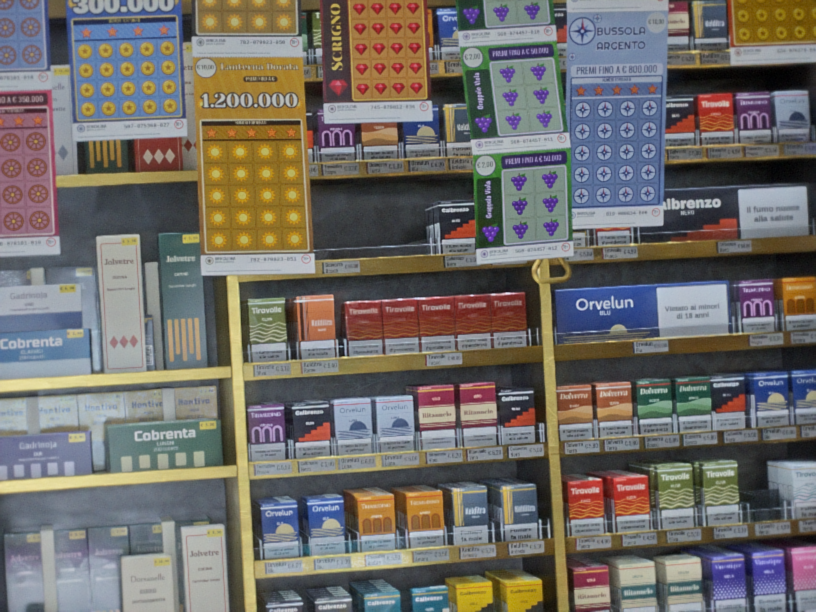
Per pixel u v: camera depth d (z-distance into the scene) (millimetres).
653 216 1871
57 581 3024
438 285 3220
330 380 3187
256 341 2958
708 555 3099
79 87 1755
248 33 1762
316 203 3189
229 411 3018
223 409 3127
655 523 3103
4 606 3113
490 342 3021
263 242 1717
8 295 2895
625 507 3050
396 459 2967
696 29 3085
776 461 3191
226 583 2945
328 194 3193
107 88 1760
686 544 3283
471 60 1795
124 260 2929
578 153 1843
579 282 3261
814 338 3083
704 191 3083
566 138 1796
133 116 1768
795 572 3122
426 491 3009
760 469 3308
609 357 3025
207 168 1727
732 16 1839
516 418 3046
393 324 2995
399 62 1784
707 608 3067
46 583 3021
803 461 3160
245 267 1708
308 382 3181
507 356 2999
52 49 3142
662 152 1858
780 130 3105
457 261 2988
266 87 1756
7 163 1706
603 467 3262
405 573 3202
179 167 2952
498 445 2992
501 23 1802
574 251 3020
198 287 2952
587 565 3064
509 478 3161
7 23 1726
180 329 2946
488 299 3022
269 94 1755
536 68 1804
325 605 2968
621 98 1839
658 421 3061
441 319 3008
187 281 2949
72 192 3143
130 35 1755
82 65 1752
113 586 3039
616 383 3051
